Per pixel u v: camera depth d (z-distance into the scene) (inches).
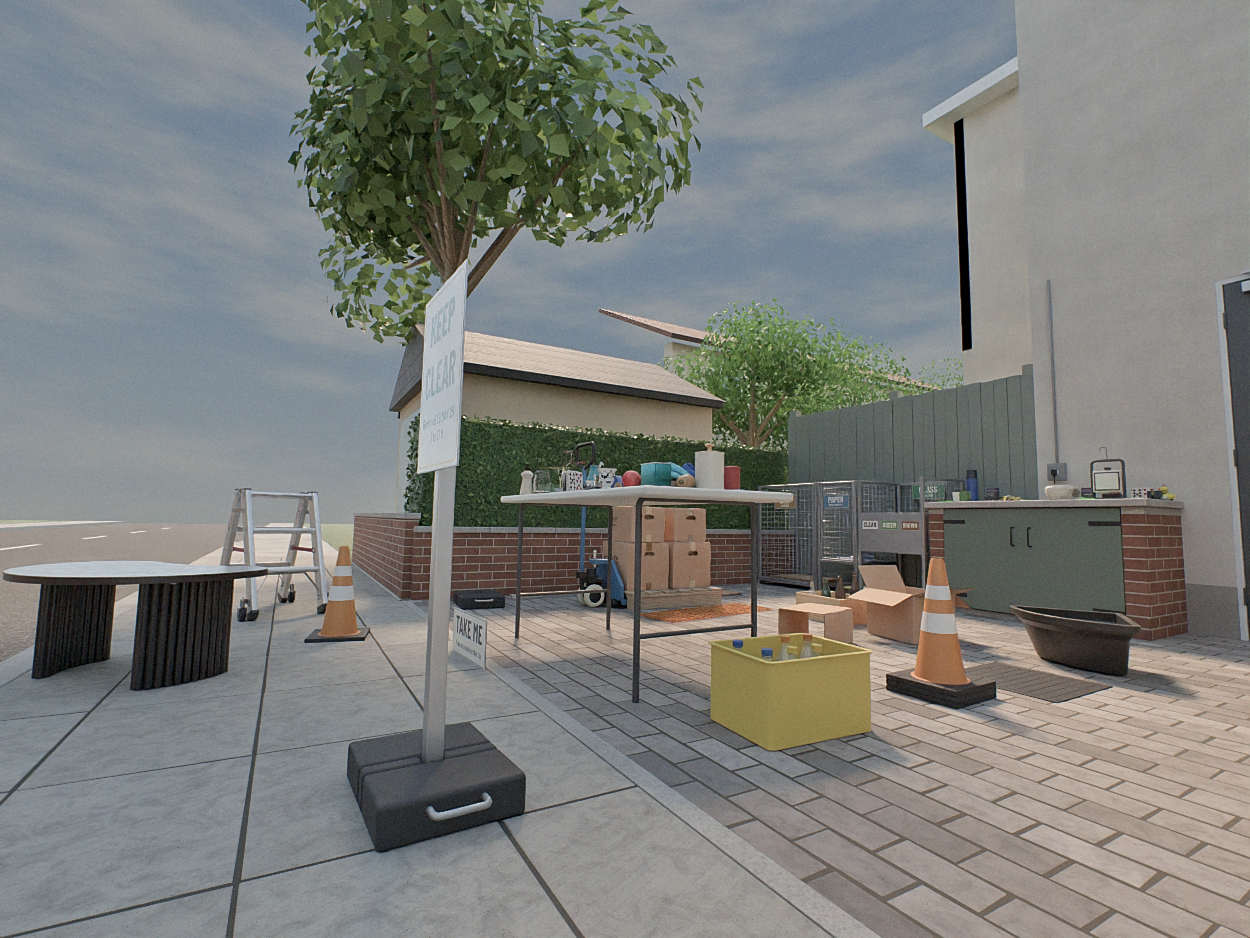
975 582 160.92
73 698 75.23
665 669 96.94
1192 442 139.78
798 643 79.81
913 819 48.71
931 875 40.96
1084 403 159.72
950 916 36.64
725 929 35.21
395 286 286.04
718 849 43.87
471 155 222.39
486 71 220.01
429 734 50.99
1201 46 142.39
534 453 198.06
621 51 215.52
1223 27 139.01
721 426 466.79
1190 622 138.01
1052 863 42.61
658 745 63.99
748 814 49.30
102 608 93.82
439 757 51.32
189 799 49.65
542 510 198.11
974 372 267.47
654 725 70.24
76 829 44.47
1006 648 117.91
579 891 38.55
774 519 228.74
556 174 217.62
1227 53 138.15
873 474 216.92
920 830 46.99
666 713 74.83
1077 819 49.15
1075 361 162.19
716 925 35.55
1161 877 41.07
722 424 465.68
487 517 188.42
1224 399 135.41
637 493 76.64
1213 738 68.75
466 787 46.07
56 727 65.23
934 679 83.09
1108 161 158.09
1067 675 97.05
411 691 82.01
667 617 145.30
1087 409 159.03
